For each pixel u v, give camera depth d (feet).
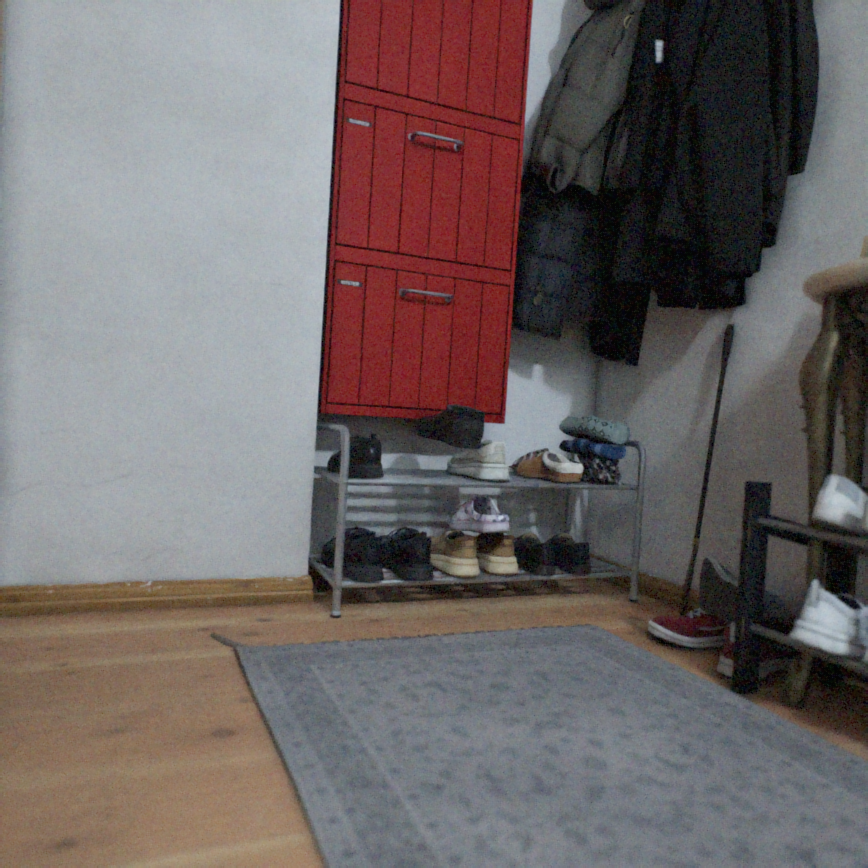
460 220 6.220
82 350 5.029
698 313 6.214
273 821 2.673
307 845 2.541
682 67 5.592
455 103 6.151
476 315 6.321
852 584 4.636
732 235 5.022
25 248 4.871
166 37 5.144
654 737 3.557
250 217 5.419
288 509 5.633
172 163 5.195
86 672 3.977
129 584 5.191
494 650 4.718
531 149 7.115
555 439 7.382
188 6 5.190
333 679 4.037
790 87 5.128
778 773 3.276
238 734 3.344
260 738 3.317
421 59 6.016
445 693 3.937
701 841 2.700
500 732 3.498
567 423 6.519
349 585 5.365
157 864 2.396
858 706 4.206
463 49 6.156
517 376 7.177
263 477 5.547
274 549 5.606
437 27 6.057
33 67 4.844
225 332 5.388
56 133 4.911
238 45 5.332
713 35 5.353
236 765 3.062
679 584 6.246
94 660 4.160
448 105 6.130
